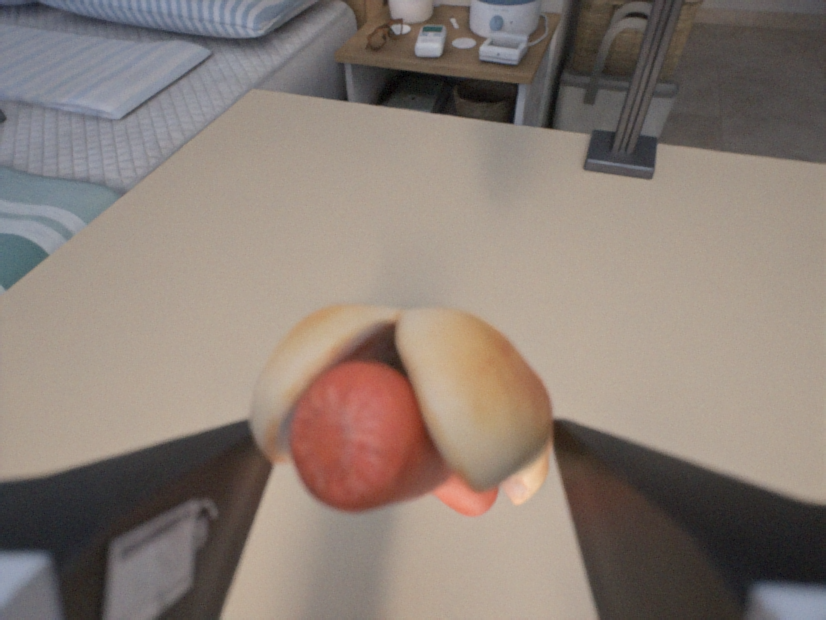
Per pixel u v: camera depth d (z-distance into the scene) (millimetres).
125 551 51
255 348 362
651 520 55
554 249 420
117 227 463
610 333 359
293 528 277
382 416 67
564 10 1444
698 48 2506
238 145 553
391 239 437
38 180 857
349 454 65
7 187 846
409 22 1361
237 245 440
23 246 735
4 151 940
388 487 66
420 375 72
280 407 76
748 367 335
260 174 513
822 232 420
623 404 320
